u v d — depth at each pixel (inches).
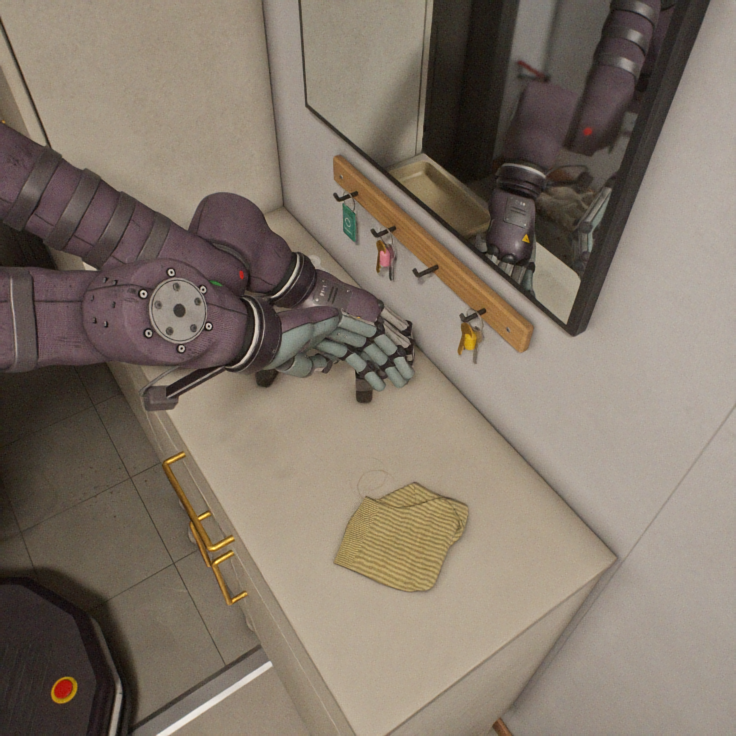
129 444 76.61
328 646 28.37
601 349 26.07
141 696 59.65
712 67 17.67
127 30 34.26
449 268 31.67
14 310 18.28
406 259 36.14
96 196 22.75
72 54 33.53
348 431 35.41
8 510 71.14
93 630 54.05
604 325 25.35
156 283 18.24
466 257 31.21
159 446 57.89
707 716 30.68
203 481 36.32
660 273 22.05
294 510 32.42
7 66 32.34
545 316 28.13
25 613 54.27
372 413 36.18
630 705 36.39
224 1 36.08
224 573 57.30
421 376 37.87
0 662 51.79
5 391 81.28
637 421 26.10
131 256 23.57
